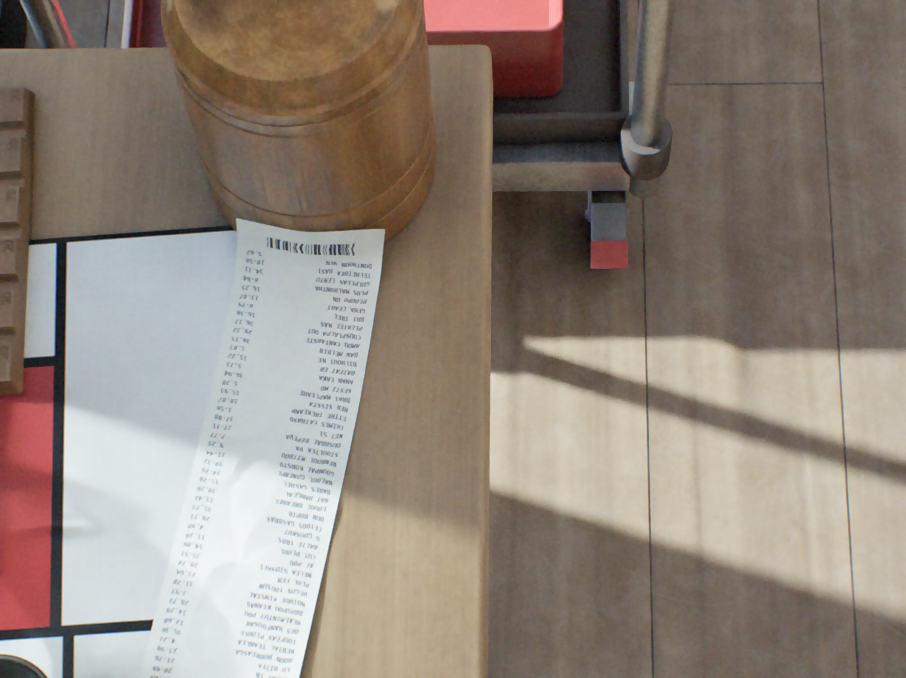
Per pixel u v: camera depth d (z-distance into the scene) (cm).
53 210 92.4
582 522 163.0
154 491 87.0
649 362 167.9
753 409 165.9
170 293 90.4
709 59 178.1
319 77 78.4
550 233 172.6
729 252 171.2
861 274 169.9
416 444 87.5
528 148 158.9
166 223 91.9
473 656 83.9
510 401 167.1
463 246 90.8
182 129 93.6
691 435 165.4
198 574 85.5
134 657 84.4
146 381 88.9
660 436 165.4
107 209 92.3
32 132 93.8
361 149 82.9
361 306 89.9
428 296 90.0
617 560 161.7
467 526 86.0
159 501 86.9
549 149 158.8
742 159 174.4
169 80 94.6
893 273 169.8
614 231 163.8
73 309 90.4
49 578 85.8
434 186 92.0
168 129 93.7
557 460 165.1
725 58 178.1
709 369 167.4
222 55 78.9
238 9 79.7
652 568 161.4
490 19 161.0
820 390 166.3
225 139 82.6
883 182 173.0
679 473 164.2
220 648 84.3
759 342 168.1
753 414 165.8
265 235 88.9
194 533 86.2
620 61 157.2
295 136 80.8
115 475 87.4
